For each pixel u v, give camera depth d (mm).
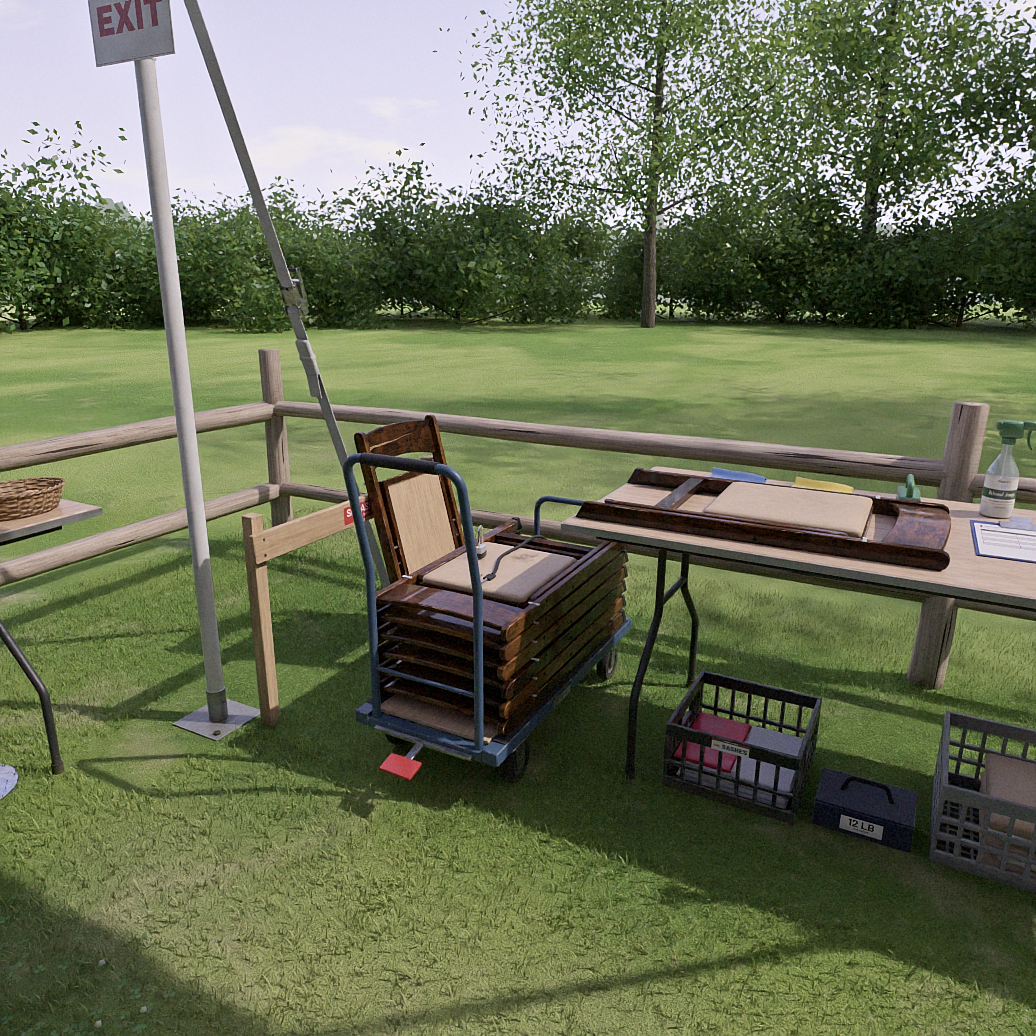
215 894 1862
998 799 1869
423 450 3061
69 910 1812
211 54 2210
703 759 2196
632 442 3131
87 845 2014
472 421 3481
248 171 2392
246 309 20799
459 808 2170
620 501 2132
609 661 2846
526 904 1839
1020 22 22435
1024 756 2180
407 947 1719
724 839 2057
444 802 2194
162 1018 1551
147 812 2145
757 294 23738
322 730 2537
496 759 2094
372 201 22382
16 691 2761
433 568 2462
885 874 1940
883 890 1889
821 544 1884
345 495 3931
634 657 3040
